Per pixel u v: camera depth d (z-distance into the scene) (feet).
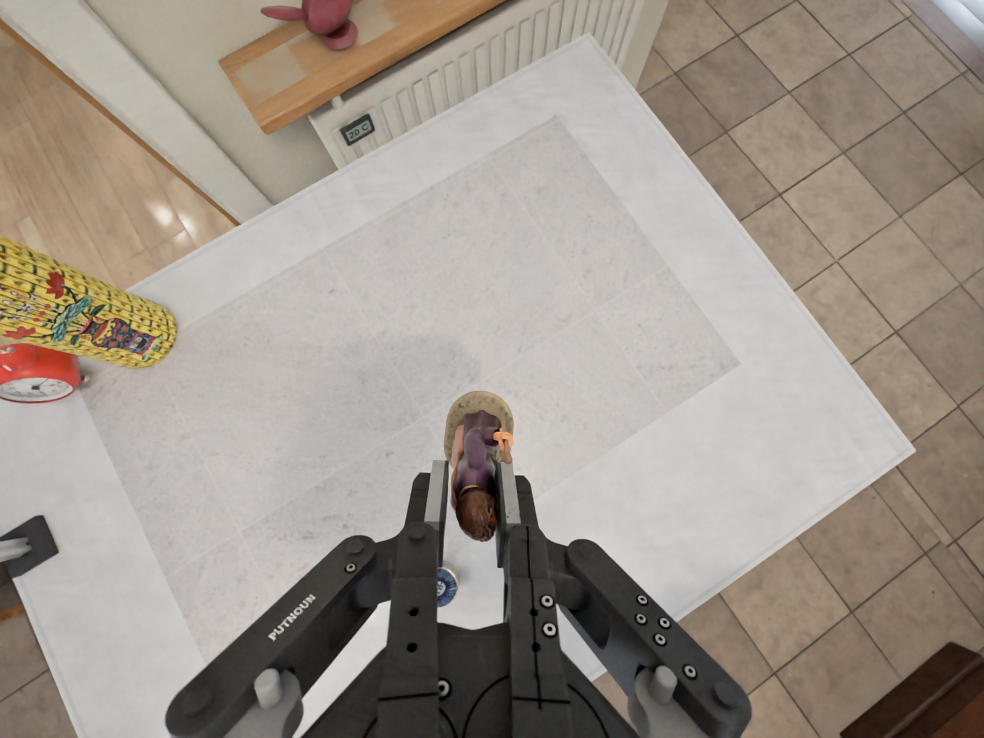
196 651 1.808
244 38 1.995
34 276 1.411
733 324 2.027
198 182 2.482
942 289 4.740
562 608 0.460
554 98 2.238
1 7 1.440
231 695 0.298
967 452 4.444
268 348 2.018
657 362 1.991
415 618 0.344
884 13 5.356
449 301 2.049
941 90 5.164
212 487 1.913
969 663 3.854
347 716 0.295
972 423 4.498
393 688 0.289
